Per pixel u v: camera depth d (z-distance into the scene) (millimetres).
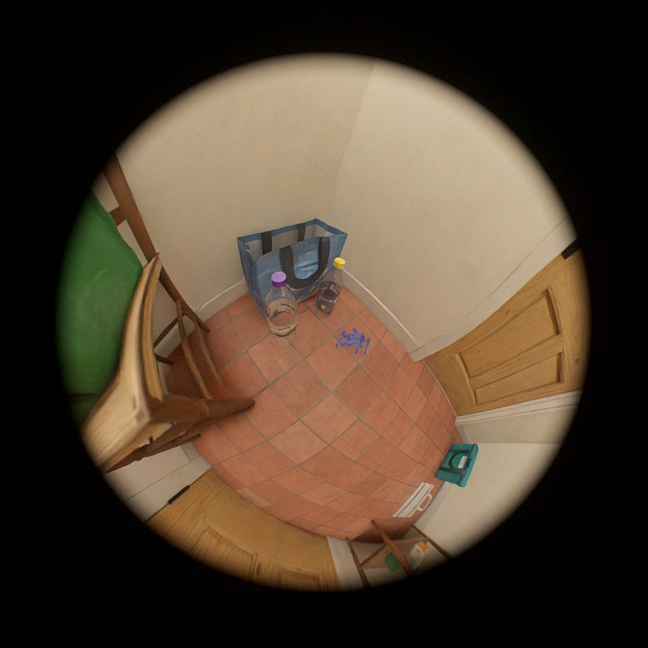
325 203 467
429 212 213
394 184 222
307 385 469
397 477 232
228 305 550
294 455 310
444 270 300
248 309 566
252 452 272
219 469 142
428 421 432
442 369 518
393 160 129
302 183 305
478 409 240
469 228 121
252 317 550
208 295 422
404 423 429
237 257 420
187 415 64
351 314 662
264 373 456
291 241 517
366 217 414
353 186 333
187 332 401
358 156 185
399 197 254
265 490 151
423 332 502
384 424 425
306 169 243
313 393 458
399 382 535
